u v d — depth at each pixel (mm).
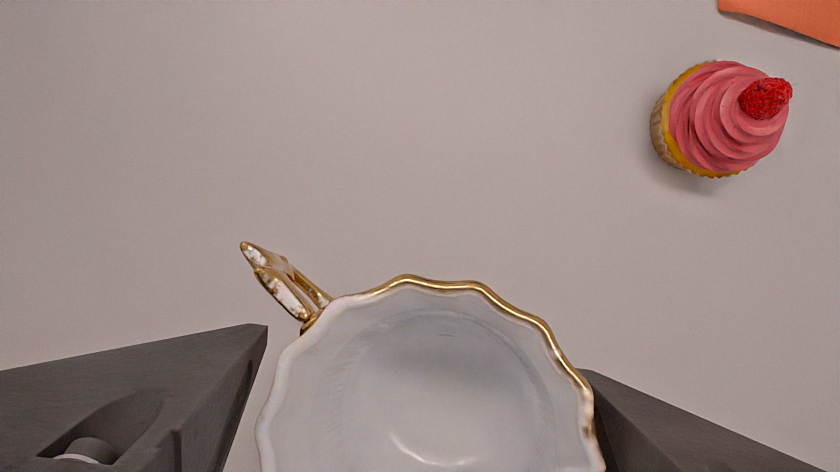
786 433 358
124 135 328
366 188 336
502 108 338
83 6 323
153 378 80
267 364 339
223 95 330
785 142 348
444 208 339
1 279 329
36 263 329
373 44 332
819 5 336
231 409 97
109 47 325
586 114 341
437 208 339
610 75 340
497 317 104
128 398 73
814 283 353
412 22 333
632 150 343
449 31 334
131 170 329
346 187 336
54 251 329
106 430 68
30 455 56
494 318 106
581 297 346
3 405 66
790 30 344
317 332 101
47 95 325
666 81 342
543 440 127
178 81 328
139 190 330
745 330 353
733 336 353
